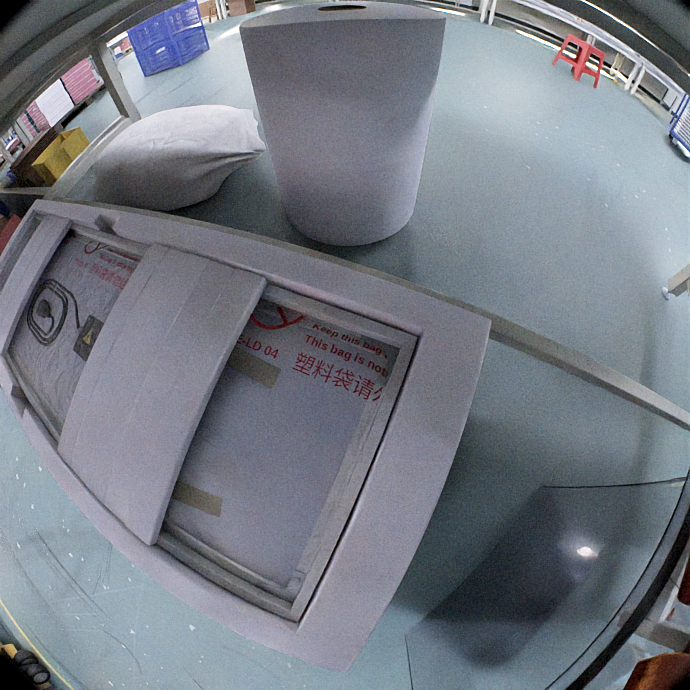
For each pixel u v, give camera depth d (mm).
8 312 353
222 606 211
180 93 1163
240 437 325
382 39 242
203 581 231
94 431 278
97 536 431
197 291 342
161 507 253
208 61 1415
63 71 496
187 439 284
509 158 822
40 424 284
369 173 476
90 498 243
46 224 440
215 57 1445
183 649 339
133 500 251
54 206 459
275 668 345
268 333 369
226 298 336
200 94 1106
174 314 331
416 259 664
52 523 418
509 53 1497
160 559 226
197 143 586
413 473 266
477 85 1072
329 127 379
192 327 325
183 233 373
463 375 298
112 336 323
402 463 270
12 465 458
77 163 733
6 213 967
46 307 379
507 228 702
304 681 332
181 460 280
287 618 224
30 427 268
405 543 242
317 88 313
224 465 313
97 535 432
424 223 702
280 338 366
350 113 354
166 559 232
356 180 488
